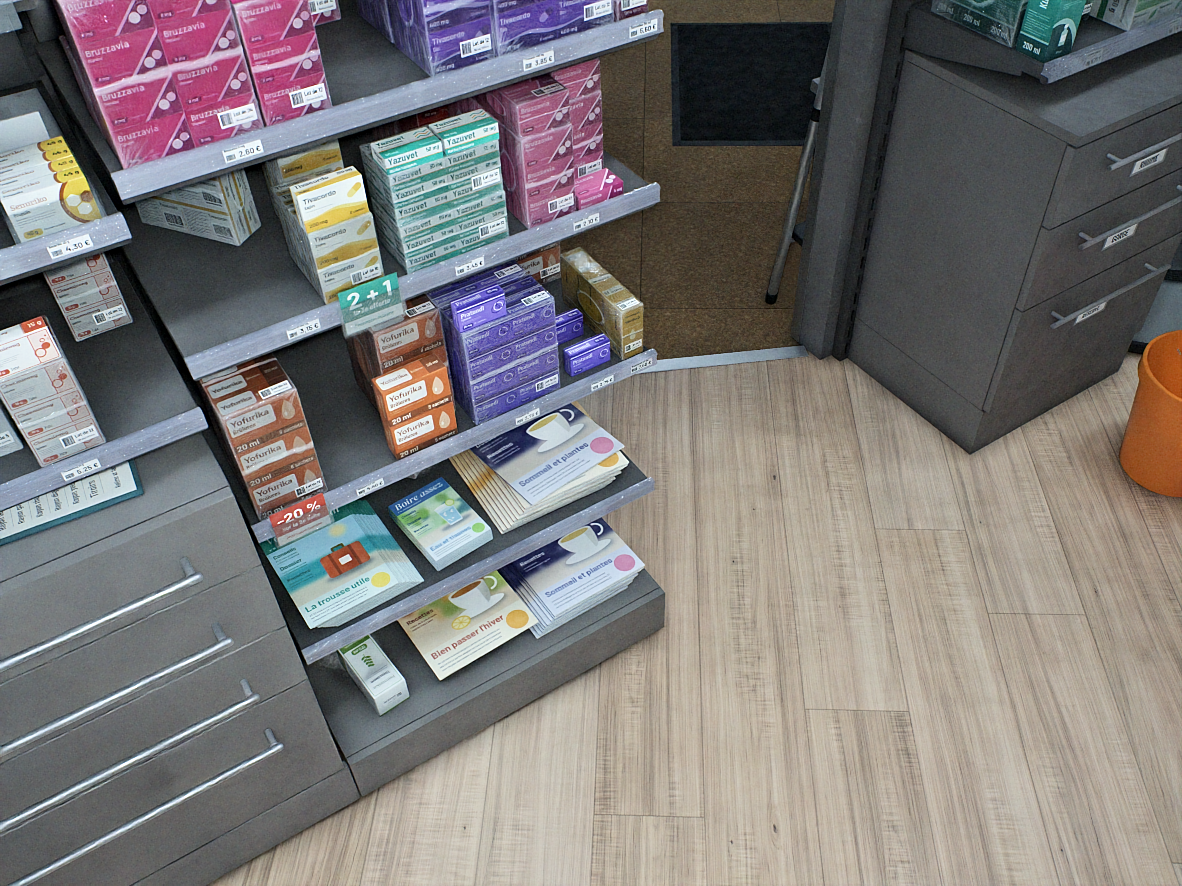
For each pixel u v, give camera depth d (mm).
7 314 1327
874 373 2489
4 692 1209
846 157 2182
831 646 1976
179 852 1576
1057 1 1698
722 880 1673
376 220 1268
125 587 1214
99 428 1157
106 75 933
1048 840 1705
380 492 1761
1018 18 1774
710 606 2048
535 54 1136
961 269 2113
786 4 4014
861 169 2202
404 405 1371
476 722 1823
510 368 1434
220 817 1580
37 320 1051
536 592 1878
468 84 1118
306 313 1199
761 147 3270
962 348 2202
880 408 2429
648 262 2857
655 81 3598
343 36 1191
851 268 2368
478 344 1375
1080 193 1874
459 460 1796
